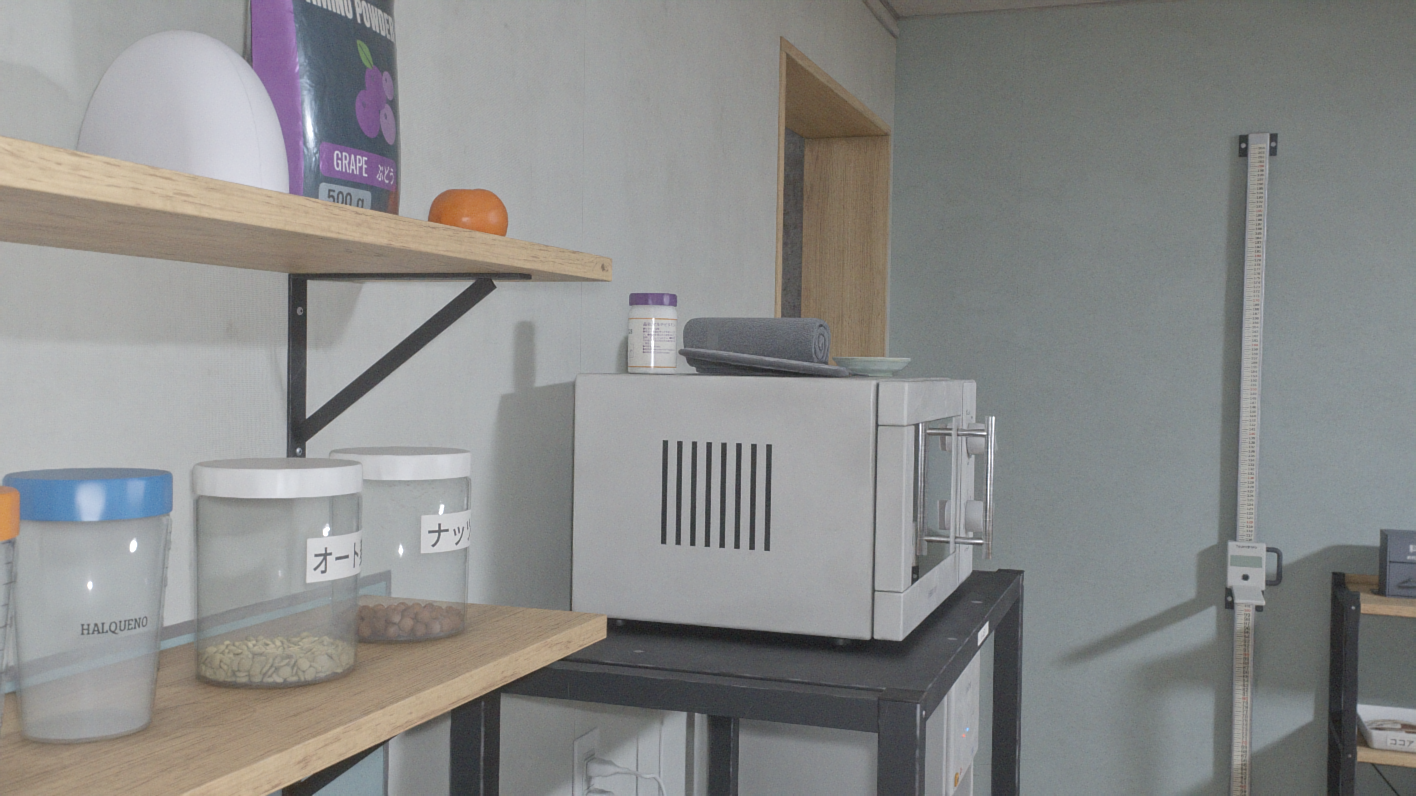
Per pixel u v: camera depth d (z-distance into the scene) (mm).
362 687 883
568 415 1629
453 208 1083
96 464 926
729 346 1708
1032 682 3288
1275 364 3098
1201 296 3145
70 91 898
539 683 1276
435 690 887
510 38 1467
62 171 585
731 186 2186
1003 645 1888
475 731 1295
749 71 2259
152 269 971
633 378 1419
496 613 1144
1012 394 3288
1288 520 3096
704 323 1730
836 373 1462
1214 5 3124
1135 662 3210
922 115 3345
